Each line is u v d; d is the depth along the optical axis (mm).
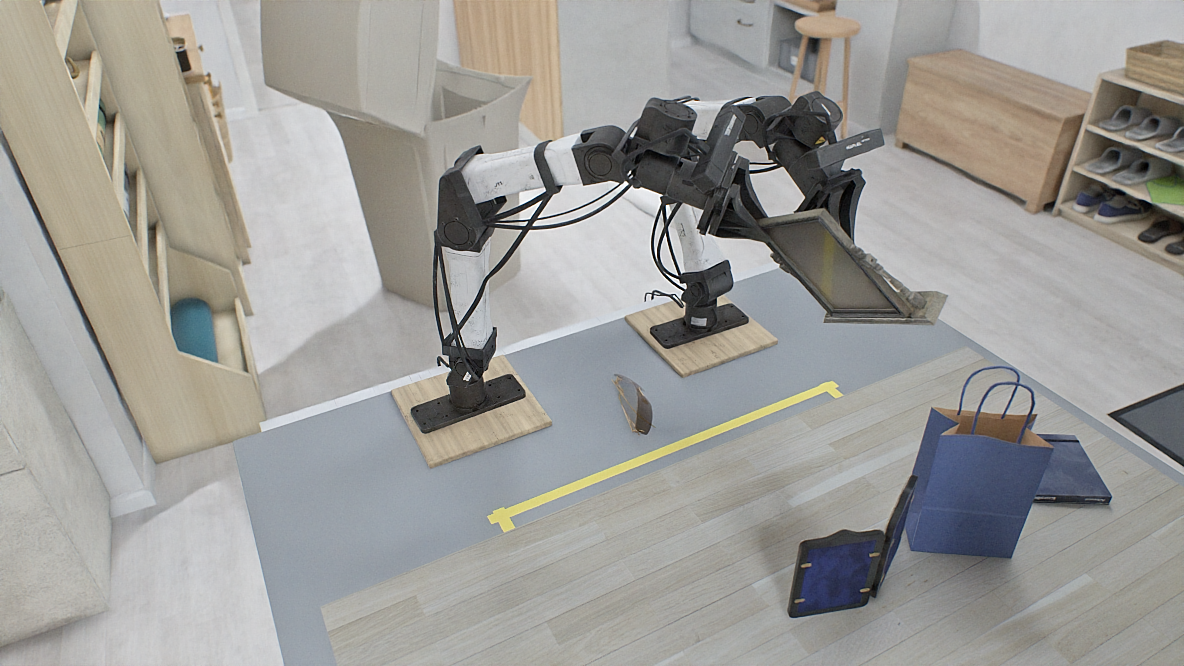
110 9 2429
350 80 2368
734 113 1058
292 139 4573
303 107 4995
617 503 1287
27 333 1954
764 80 5226
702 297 1567
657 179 1111
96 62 2344
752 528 1240
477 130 2801
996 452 1089
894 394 1490
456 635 1099
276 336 3002
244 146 4504
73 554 1844
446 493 1314
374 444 1412
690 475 1334
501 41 4373
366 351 2914
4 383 1710
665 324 1653
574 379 1548
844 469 1337
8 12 1754
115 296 2157
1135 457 1346
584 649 1078
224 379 2415
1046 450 1068
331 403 1510
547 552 1211
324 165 4268
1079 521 1238
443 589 1161
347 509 1291
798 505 1276
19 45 1792
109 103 2520
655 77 3988
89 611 2018
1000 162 3730
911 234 3531
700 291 1548
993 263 3319
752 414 1455
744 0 5061
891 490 1297
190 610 2035
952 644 1073
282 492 1324
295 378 2794
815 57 4724
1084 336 2897
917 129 4132
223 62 4680
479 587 1162
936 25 4190
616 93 3942
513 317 3071
